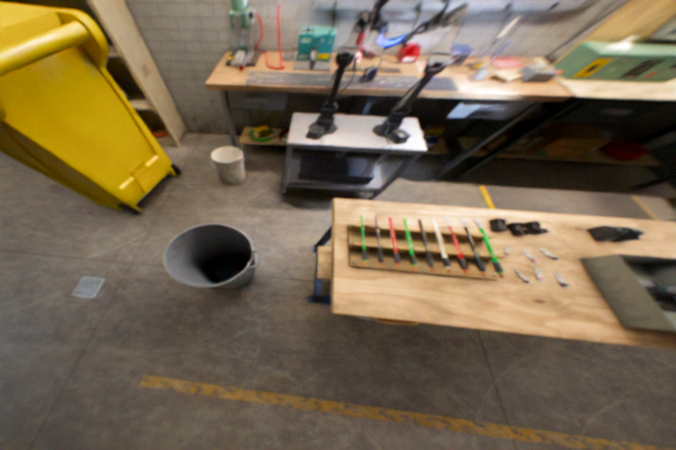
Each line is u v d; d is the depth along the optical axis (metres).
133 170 1.558
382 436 1.075
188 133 2.475
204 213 1.849
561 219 0.828
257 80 1.323
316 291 1.301
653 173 1.820
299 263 1.584
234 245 1.318
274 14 1.371
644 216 1.738
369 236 0.790
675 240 0.772
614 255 0.664
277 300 1.443
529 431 1.075
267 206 1.878
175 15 1.430
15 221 1.838
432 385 1.182
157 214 1.852
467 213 0.851
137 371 1.241
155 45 1.621
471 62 1.409
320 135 1.294
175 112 2.154
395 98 1.829
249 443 1.070
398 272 0.725
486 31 1.345
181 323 1.376
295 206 1.872
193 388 1.193
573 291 0.682
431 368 1.224
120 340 1.329
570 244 0.770
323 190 1.967
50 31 0.834
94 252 1.664
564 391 1.158
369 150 1.273
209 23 1.453
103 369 1.249
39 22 0.852
